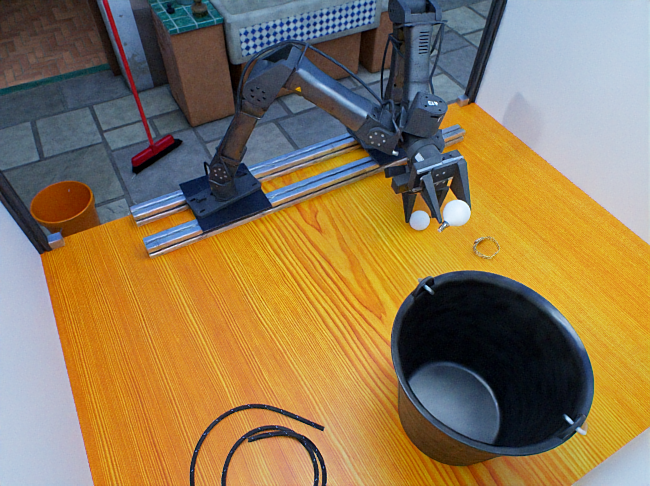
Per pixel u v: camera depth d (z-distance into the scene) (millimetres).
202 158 2711
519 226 1256
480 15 3878
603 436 922
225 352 1011
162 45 2712
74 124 2870
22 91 3071
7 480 553
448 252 1195
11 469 573
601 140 1238
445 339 950
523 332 852
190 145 2778
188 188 1247
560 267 1175
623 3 1066
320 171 1367
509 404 916
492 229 1247
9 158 2669
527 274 1159
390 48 3212
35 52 3354
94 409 929
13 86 3095
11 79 3143
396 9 1080
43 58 3309
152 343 1020
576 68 1225
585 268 1175
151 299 1087
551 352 804
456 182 943
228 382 970
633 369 1011
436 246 1206
